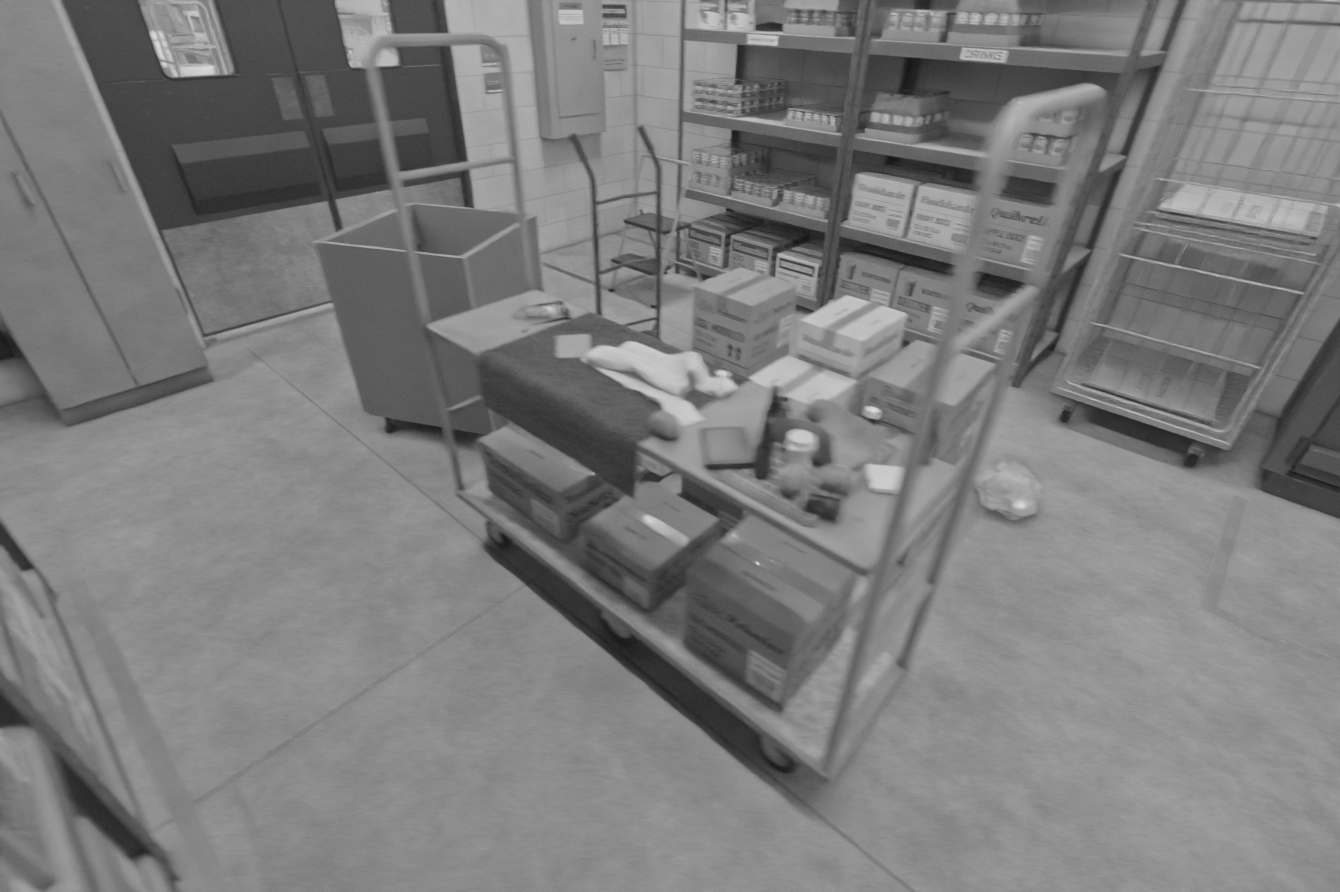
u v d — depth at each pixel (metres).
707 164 4.202
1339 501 2.567
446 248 3.002
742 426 1.481
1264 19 2.713
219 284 3.592
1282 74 2.742
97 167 2.635
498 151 4.427
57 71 2.448
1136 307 3.438
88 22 2.836
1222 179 3.005
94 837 1.185
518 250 2.712
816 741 1.513
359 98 3.744
